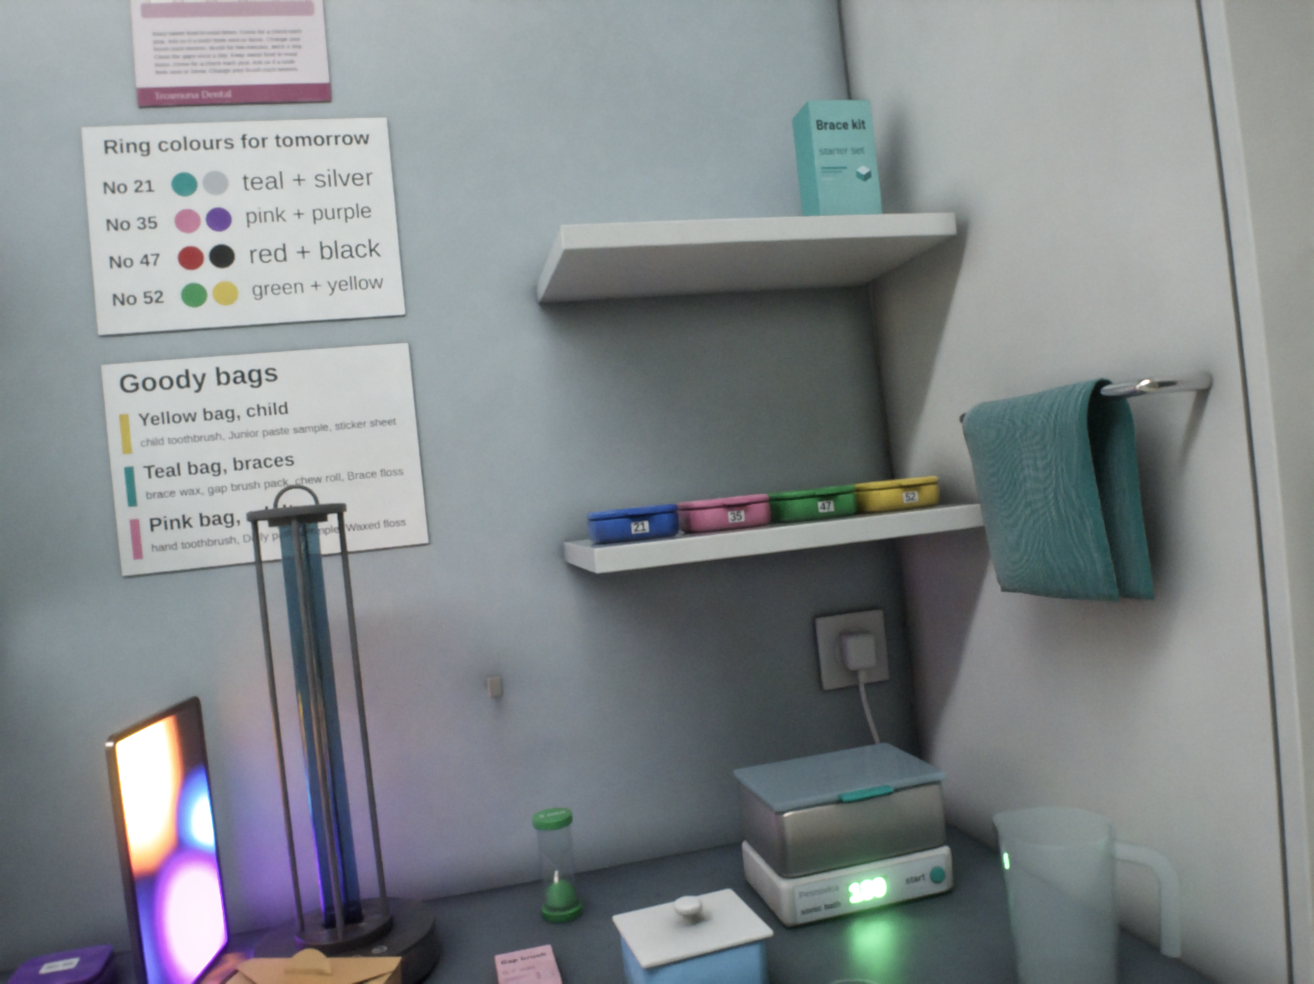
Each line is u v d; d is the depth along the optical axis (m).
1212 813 0.665
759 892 0.895
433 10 0.991
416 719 0.976
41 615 0.897
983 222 0.870
